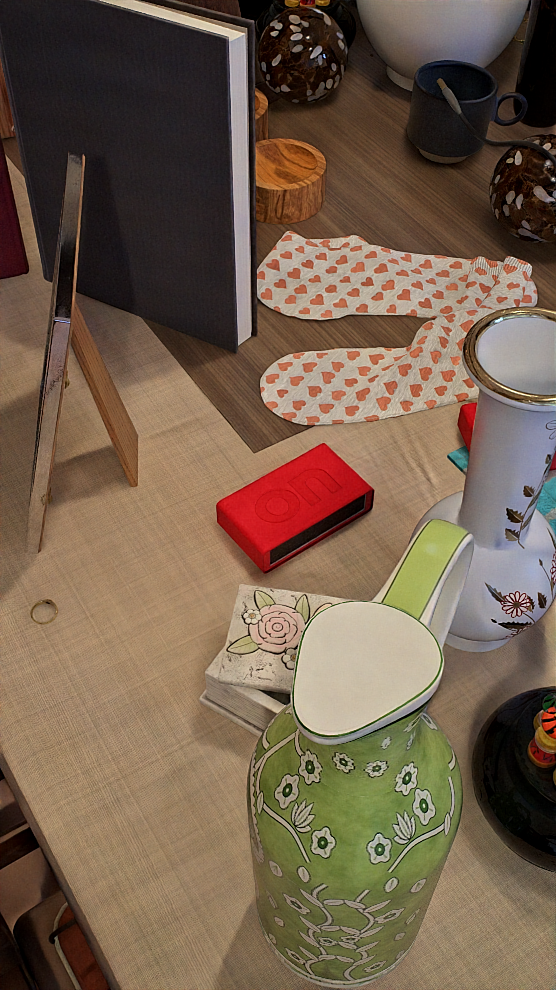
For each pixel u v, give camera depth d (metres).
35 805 0.678
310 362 0.934
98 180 0.884
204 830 0.669
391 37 1.159
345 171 1.131
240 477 0.856
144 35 0.761
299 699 0.395
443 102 1.073
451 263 1.027
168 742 0.707
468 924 0.633
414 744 0.466
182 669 0.743
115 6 0.758
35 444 0.853
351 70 1.265
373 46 1.206
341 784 0.464
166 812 0.676
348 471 0.826
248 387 0.921
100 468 0.862
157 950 0.619
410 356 0.919
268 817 0.493
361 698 0.400
